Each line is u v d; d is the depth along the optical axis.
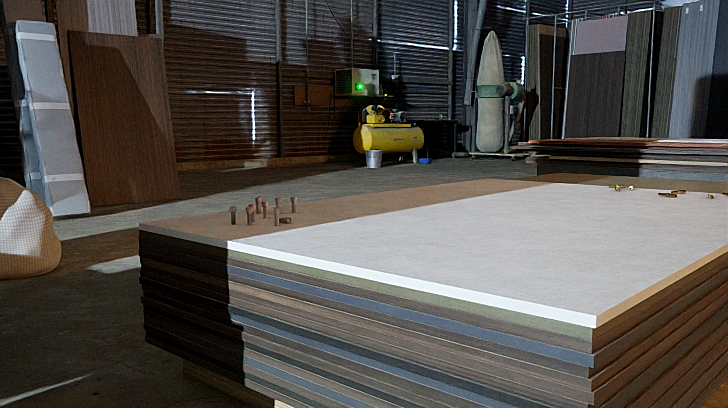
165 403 1.582
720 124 7.546
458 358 1.025
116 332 2.117
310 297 1.248
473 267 1.154
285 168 9.505
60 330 2.140
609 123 11.001
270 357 1.359
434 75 12.527
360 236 1.468
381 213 1.833
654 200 2.111
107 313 2.328
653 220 1.690
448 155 12.887
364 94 10.533
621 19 10.853
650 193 2.314
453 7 12.586
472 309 0.998
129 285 2.725
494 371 0.982
